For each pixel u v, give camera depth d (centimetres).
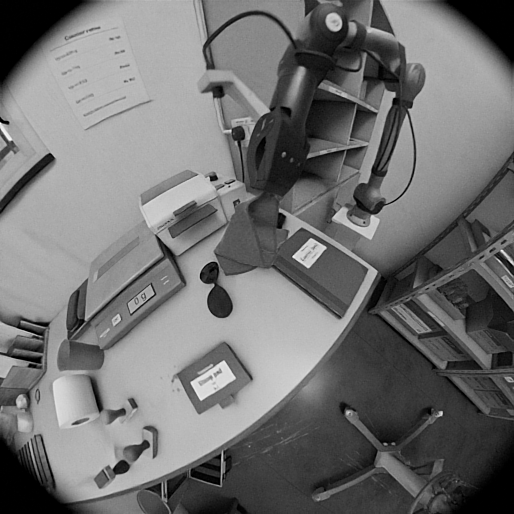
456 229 42.7
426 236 61.3
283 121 12.9
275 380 18.8
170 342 22.8
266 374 19.5
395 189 63.7
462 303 40.0
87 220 26.3
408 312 66.2
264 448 47.8
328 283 26.5
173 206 26.8
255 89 22.0
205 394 16.5
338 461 36.4
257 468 38.8
